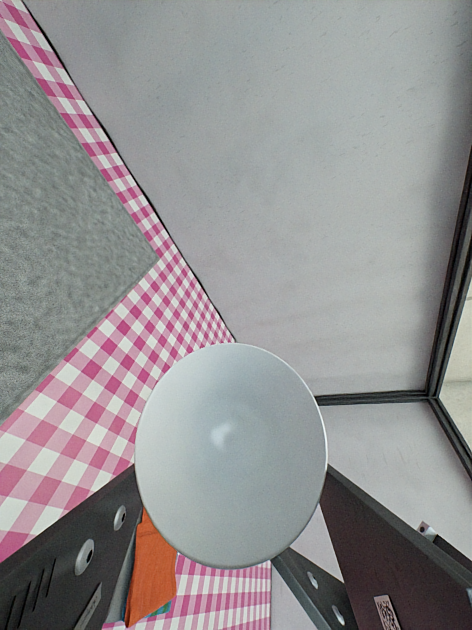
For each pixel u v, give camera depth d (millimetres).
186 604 343
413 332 612
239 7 294
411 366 700
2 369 209
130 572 274
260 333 718
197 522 81
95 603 59
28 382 224
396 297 547
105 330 319
